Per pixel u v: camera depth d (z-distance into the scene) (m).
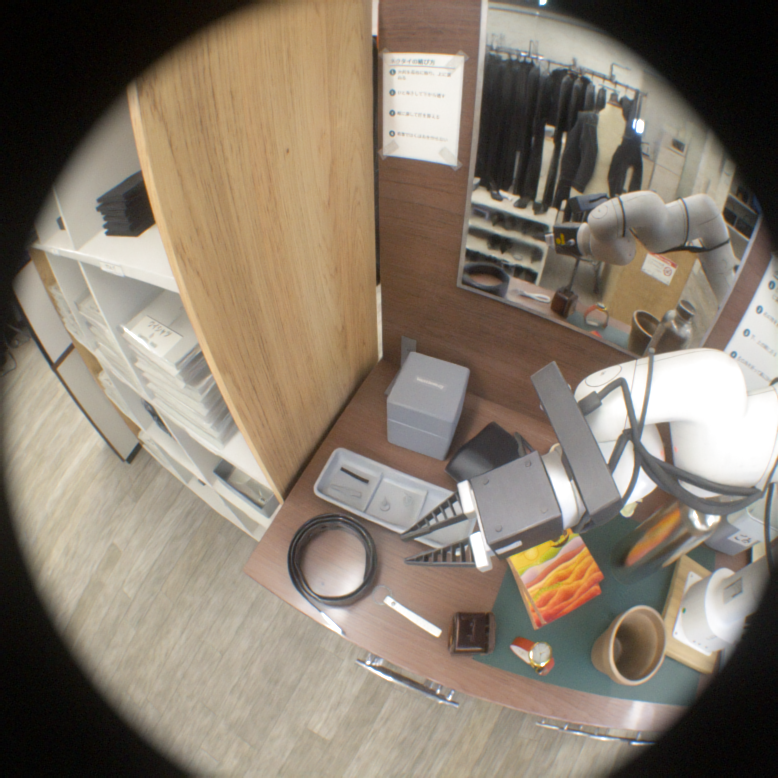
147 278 0.321
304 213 0.407
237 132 0.256
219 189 0.273
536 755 0.851
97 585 1.141
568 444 0.243
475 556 0.311
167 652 1.039
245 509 0.984
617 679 0.322
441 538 0.552
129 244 0.366
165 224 0.236
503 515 0.300
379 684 1.072
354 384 0.746
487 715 0.984
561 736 0.888
